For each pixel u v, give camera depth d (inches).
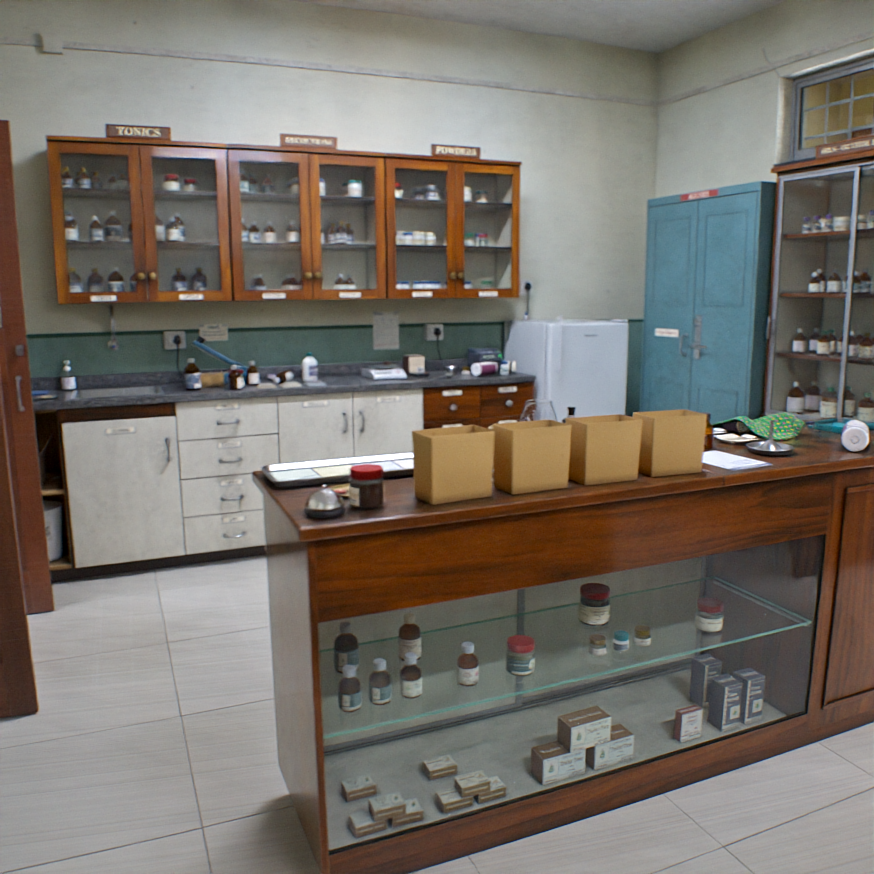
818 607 86.40
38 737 94.37
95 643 120.83
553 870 72.29
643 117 198.87
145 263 148.08
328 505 62.22
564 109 189.73
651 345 182.74
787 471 79.07
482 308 190.06
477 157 170.27
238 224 153.60
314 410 158.39
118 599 138.73
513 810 74.01
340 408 160.47
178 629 126.33
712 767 85.75
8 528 94.82
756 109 169.66
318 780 65.23
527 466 69.16
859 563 87.85
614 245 201.79
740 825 77.93
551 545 70.47
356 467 65.64
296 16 161.78
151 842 76.09
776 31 162.30
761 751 88.58
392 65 171.50
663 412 78.58
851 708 91.94
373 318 179.64
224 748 92.69
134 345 160.45
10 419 125.44
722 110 179.15
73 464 142.09
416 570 65.52
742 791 83.46
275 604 76.90
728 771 86.93
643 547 74.72
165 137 145.11
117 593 141.50
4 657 97.03
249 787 85.15
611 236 200.99
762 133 168.76
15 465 126.81
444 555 66.33
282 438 156.76
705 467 79.36
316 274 160.15
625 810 80.82
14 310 122.83
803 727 88.93
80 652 117.66
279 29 160.92
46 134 147.47
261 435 155.01
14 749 91.64
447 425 170.60
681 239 170.09
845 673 90.29
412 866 72.05
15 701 98.41
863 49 143.64
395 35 170.60
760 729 85.97
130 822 78.95
